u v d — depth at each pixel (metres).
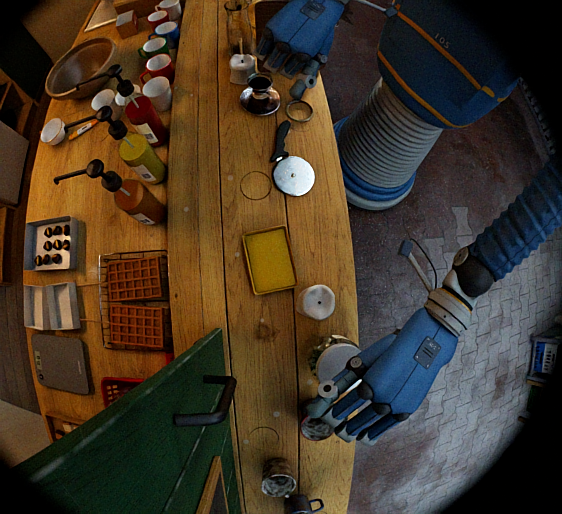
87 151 0.802
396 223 1.636
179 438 0.256
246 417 0.632
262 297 0.672
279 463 0.578
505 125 1.717
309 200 0.699
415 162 1.171
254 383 0.644
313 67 0.472
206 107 0.747
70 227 0.721
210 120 0.740
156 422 0.209
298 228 0.690
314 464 0.603
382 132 1.084
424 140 1.000
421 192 1.656
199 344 0.439
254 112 0.730
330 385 0.388
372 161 1.274
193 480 0.262
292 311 0.665
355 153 1.326
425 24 0.540
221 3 0.824
